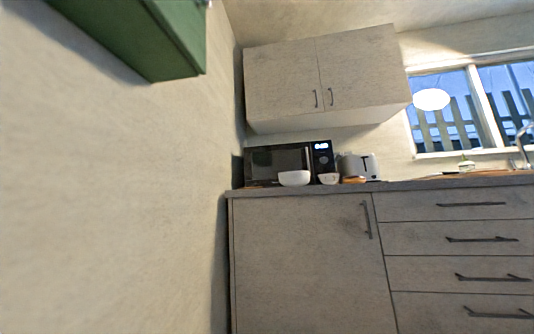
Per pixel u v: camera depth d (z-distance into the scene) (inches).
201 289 23.00
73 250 10.22
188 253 21.01
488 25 53.52
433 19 53.60
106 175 12.49
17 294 8.05
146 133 16.48
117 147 13.51
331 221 29.02
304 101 44.72
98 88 12.54
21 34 9.00
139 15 10.95
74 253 10.26
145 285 14.74
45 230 9.16
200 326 21.95
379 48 44.28
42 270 8.91
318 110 43.69
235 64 53.49
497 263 24.64
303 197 30.45
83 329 10.32
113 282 12.24
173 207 19.18
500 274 24.37
